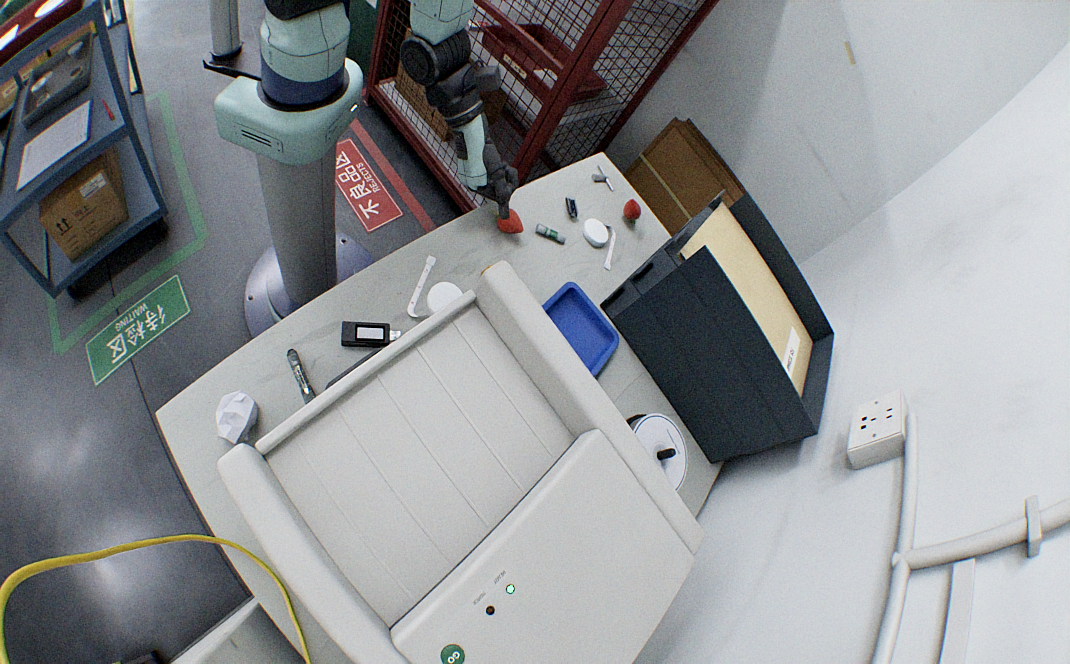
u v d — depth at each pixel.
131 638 0.504
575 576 0.278
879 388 0.417
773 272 0.615
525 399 0.374
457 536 0.301
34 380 0.565
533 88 1.058
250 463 0.220
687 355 0.546
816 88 0.806
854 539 0.286
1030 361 0.153
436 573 0.282
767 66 0.885
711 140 1.162
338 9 0.410
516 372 0.380
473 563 0.257
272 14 0.354
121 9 0.575
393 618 0.253
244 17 1.463
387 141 1.516
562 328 0.578
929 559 0.169
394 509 0.289
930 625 0.132
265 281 1.064
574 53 0.804
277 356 0.404
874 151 0.756
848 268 0.778
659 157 1.247
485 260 0.573
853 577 0.251
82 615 0.425
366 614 0.219
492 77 0.386
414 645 0.214
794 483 0.451
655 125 1.285
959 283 0.346
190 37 1.268
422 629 0.221
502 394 0.366
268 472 0.241
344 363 0.437
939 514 0.199
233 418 0.331
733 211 0.622
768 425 0.486
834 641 0.212
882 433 0.323
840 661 0.189
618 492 0.322
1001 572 0.091
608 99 1.254
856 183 0.849
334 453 0.286
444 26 0.365
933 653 0.110
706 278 0.465
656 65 1.110
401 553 0.277
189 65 1.219
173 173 1.053
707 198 1.196
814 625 0.247
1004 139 0.308
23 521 0.389
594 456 0.326
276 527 0.212
